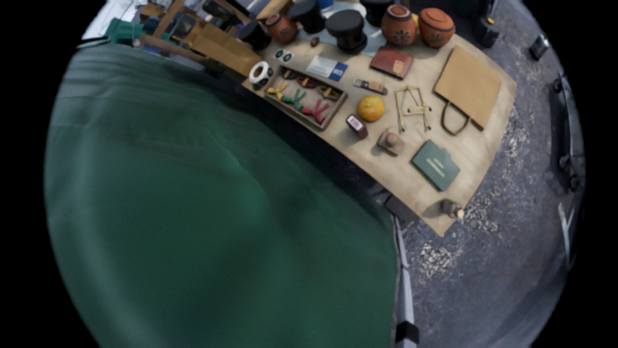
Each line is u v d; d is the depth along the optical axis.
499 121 0.253
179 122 0.321
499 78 0.216
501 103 0.239
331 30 0.340
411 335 0.171
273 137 0.759
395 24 0.280
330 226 0.380
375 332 0.169
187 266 0.112
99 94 0.109
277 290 0.155
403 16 0.249
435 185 0.356
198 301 0.092
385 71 0.393
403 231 1.018
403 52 0.366
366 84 0.417
